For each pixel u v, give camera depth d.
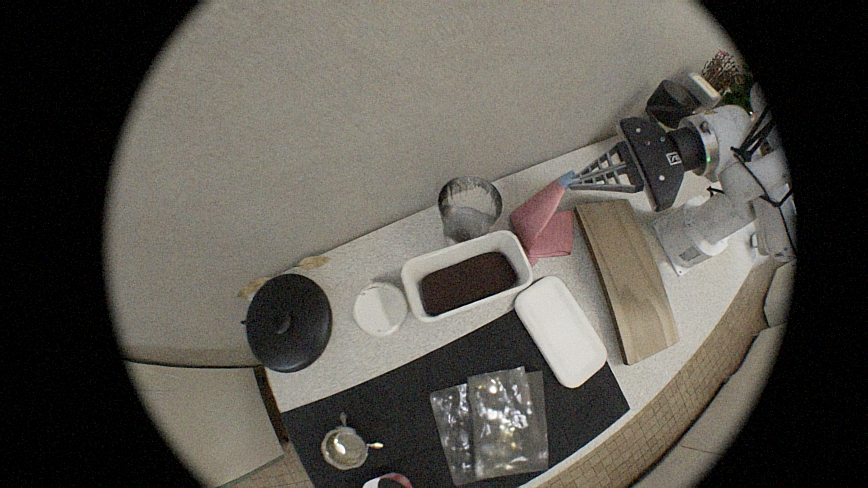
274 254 0.370
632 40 0.285
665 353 0.368
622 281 0.388
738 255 0.445
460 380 0.357
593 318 0.395
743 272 0.427
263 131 0.201
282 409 0.327
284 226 0.329
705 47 0.341
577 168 0.510
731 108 0.186
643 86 0.416
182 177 0.180
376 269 0.419
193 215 0.223
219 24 0.103
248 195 0.251
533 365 0.366
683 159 0.235
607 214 0.435
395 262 0.424
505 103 0.323
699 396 0.945
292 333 0.356
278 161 0.238
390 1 0.156
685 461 0.650
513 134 0.395
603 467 0.855
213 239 0.270
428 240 0.441
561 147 0.507
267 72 0.158
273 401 0.945
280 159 0.238
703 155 0.219
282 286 0.383
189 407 0.472
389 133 0.284
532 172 0.501
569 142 0.503
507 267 0.377
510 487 0.294
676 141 0.235
